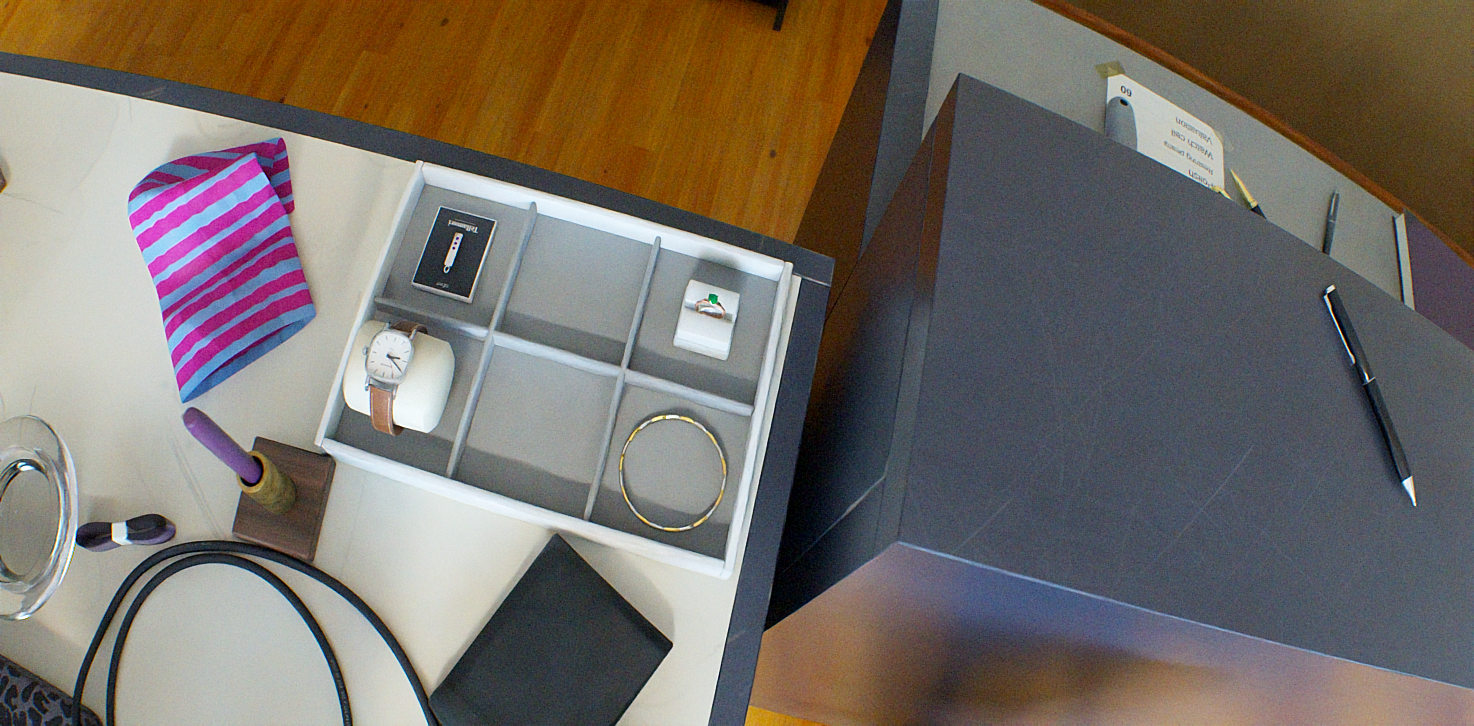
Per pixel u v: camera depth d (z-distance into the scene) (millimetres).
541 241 558
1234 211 460
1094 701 636
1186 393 411
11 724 361
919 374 388
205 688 435
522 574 500
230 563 457
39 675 404
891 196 661
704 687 501
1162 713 637
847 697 934
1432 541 425
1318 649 384
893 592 441
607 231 568
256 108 554
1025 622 440
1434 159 1806
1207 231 449
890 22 774
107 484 454
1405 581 411
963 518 367
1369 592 402
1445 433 455
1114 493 386
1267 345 434
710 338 537
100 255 495
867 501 429
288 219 534
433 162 567
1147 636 416
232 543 460
